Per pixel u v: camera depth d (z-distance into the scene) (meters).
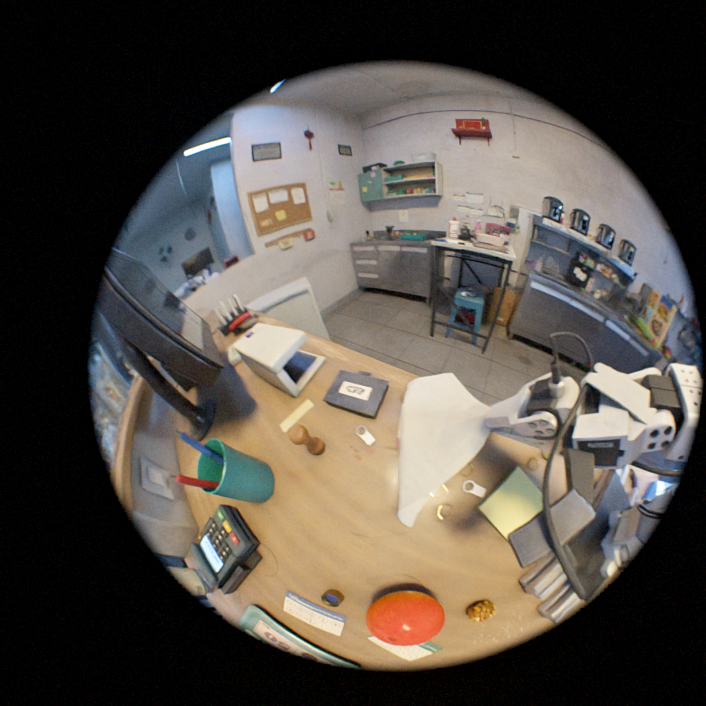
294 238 1.323
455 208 1.474
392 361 1.547
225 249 1.492
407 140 0.873
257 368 0.262
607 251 0.533
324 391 0.279
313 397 0.271
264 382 0.301
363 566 0.103
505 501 0.136
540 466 0.160
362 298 2.469
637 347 0.525
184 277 1.364
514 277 1.720
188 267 1.327
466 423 0.186
